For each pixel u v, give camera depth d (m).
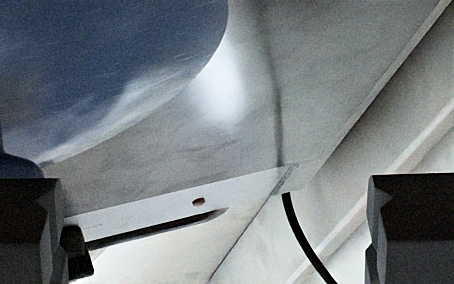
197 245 0.985
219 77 0.590
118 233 0.768
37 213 0.129
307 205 0.862
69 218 0.712
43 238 0.126
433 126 0.687
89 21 0.281
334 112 0.688
